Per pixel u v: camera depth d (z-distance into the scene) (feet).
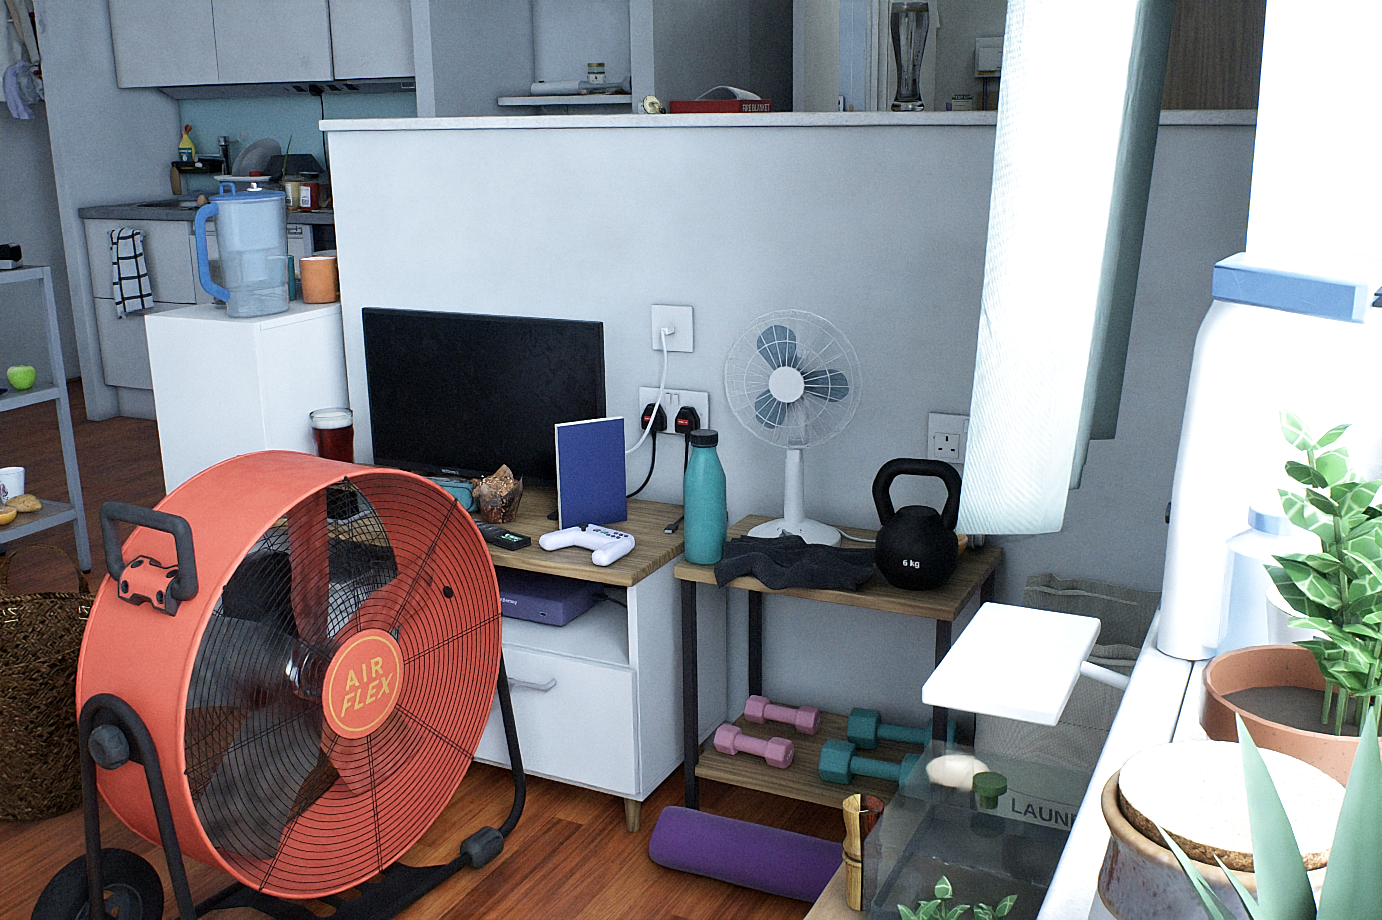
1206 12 10.933
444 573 7.420
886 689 8.052
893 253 7.360
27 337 20.278
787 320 7.745
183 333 8.884
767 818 7.887
